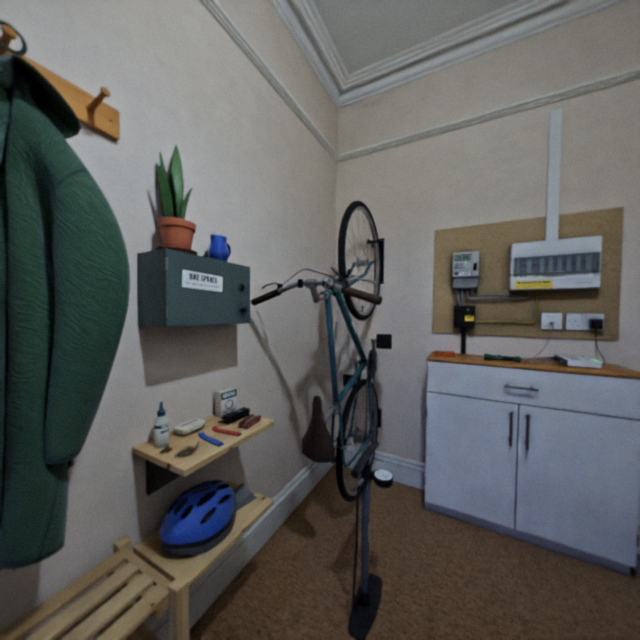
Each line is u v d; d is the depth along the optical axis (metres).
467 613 1.059
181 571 0.758
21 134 0.513
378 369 1.949
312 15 1.470
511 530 1.424
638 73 1.300
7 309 0.526
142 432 0.856
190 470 0.725
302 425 1.711
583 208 1.416
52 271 0.573
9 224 0.509
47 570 0.665
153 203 0.870
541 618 1.044
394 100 1.857
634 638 0.982
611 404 1.199
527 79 1.514
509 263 1.545
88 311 0.549
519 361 1.380
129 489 0.826
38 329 0.526
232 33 1.126
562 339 1.466
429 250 1.772
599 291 1.385
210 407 1.084
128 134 0.802
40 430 0.525
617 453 1.193
